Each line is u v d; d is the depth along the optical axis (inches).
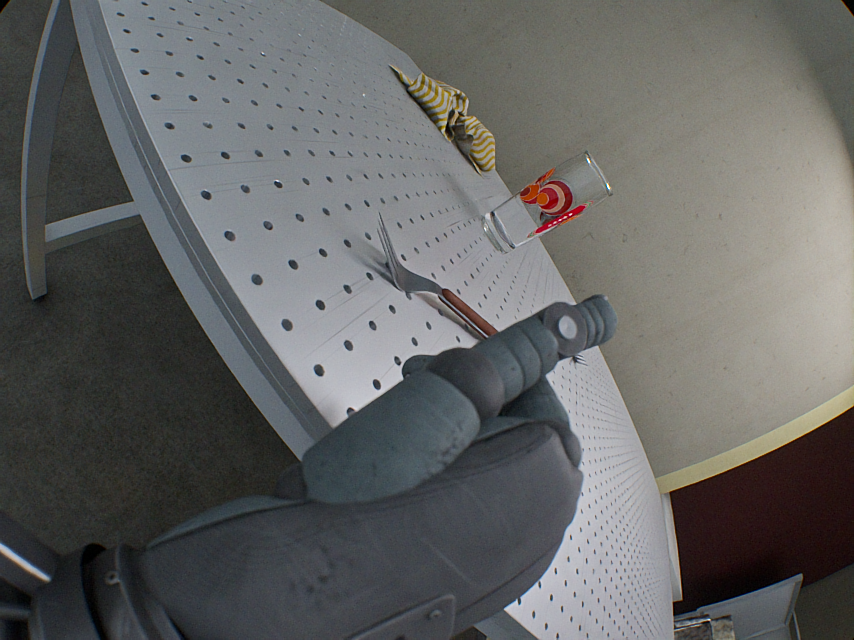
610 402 29.06
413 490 2.41
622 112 29.46
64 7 5.20
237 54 7.70
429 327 9.72
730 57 21.33
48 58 6.56
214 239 5.25
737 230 29.27
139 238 30.30
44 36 5.75
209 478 27.49
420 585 2.05
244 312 5.36
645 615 15.59
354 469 2.43
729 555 69.60
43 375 18.12
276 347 5.48
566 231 37.43
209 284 5.52
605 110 30.07
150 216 6.16
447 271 12.17
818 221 23.70
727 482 61.57
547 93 31.47
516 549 2.45
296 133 8.50
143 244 30.55
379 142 12.74
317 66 11.64
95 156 27.16
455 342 10.38
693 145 27.81
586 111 30.88
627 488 22.30
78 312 22.55
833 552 52.64
